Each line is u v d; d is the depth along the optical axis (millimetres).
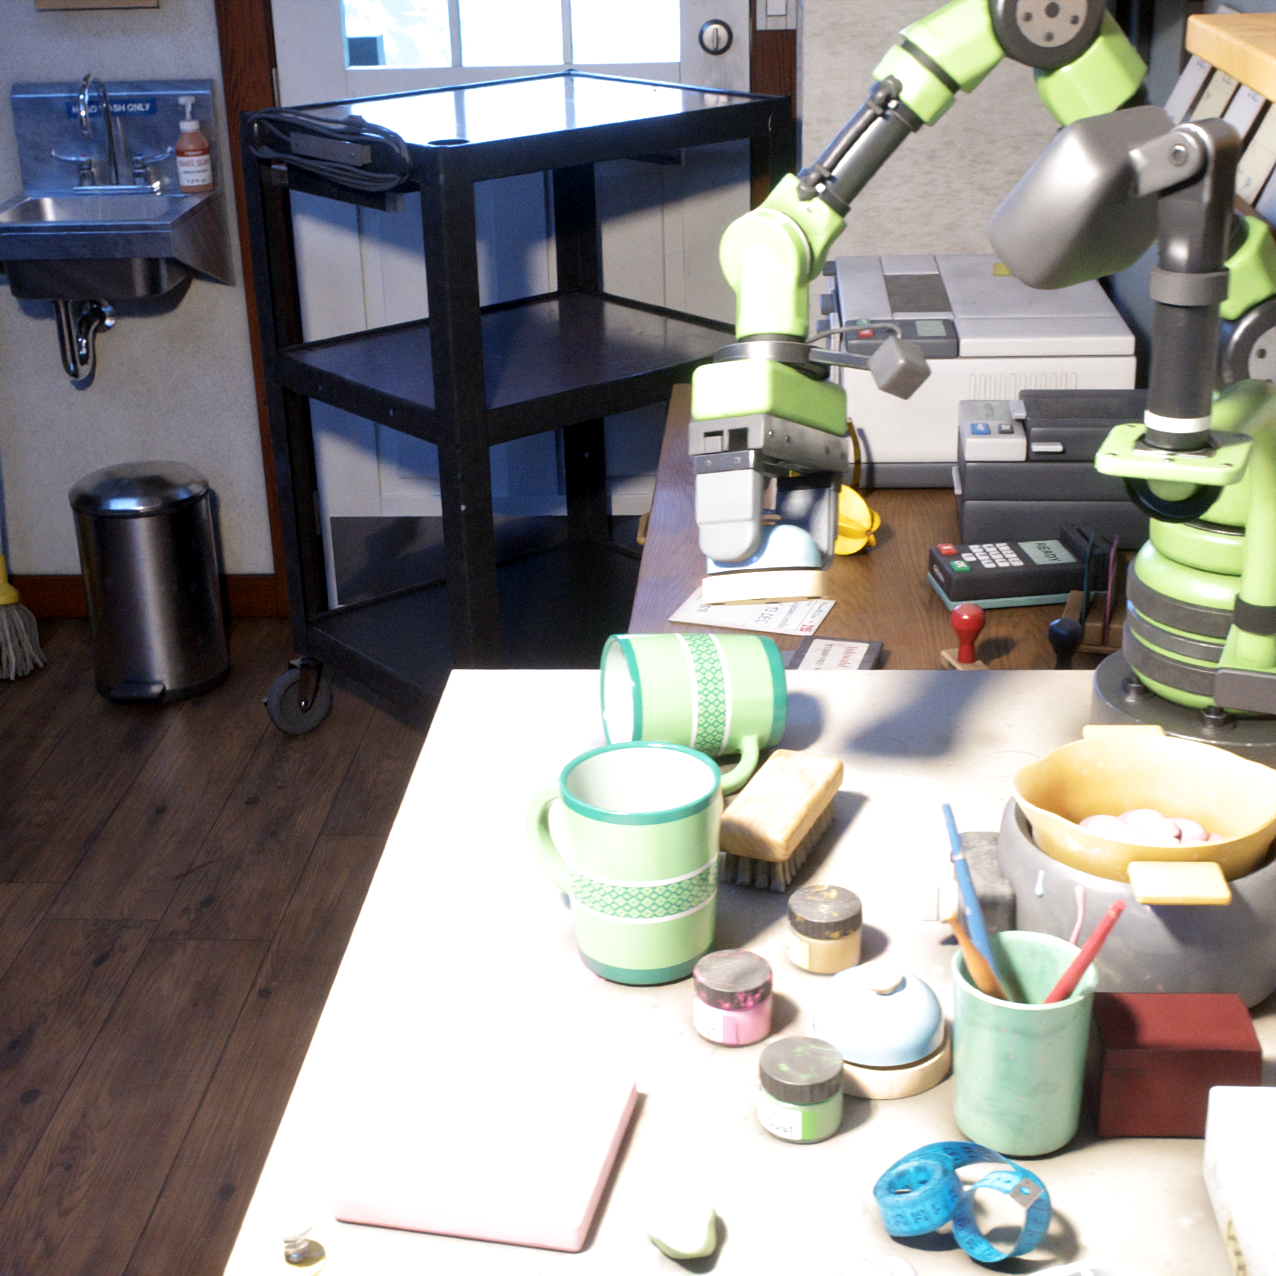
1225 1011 960
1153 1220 899
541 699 1447
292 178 3120
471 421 2853
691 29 3501
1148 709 1290
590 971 1104
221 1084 2521
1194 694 1263
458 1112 960
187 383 3820
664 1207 896
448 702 1447
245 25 3535
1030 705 1411
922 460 2213
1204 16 1103
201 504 3561
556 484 3851
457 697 1455
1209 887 980
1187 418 871
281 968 2771
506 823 1271
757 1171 940
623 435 3807
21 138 3631
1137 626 1288
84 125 3450
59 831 3170
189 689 3625
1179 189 840
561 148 2822
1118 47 1131
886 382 1089
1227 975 1018
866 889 1180
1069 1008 907
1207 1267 869
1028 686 1442
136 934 2868
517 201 3642
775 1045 973
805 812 1189
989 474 2006
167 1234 2256
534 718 1417
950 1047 1028
